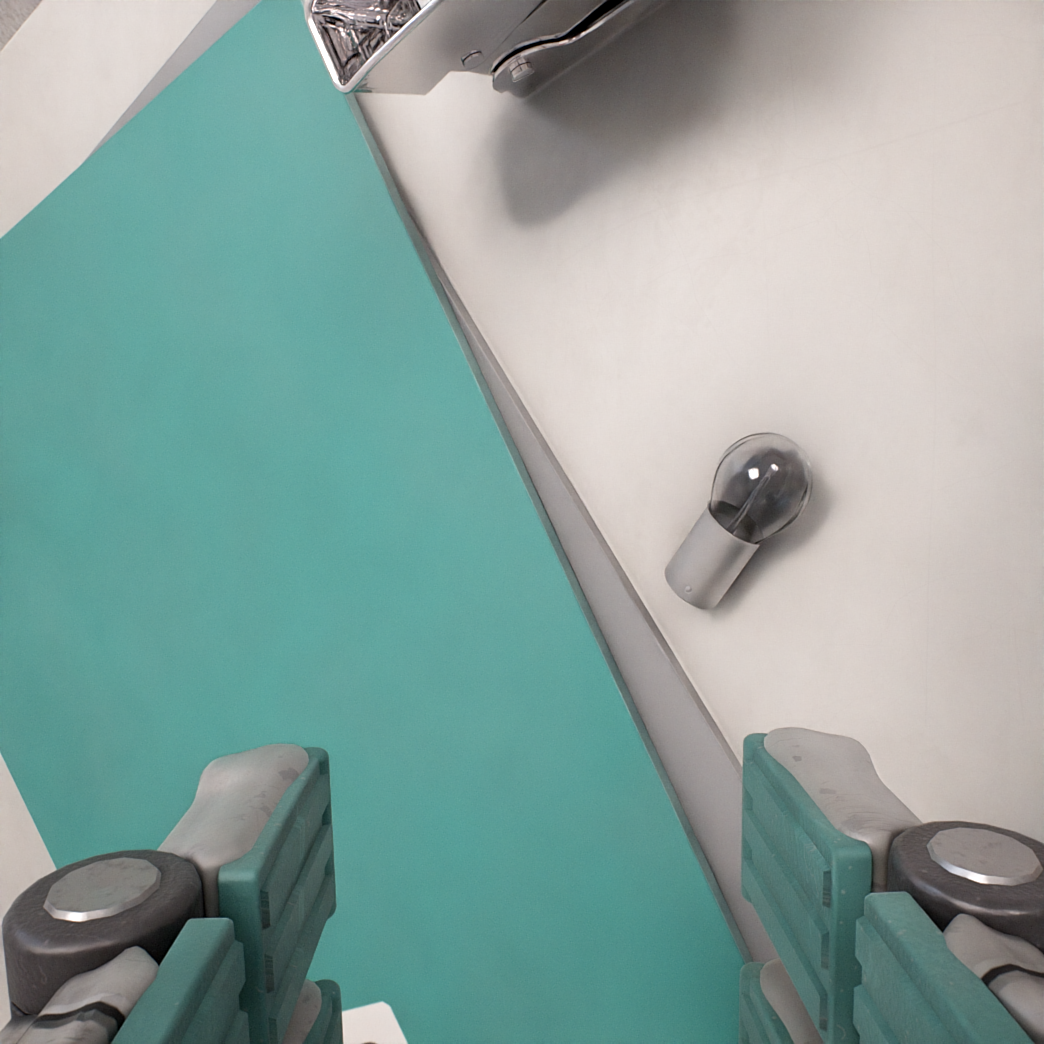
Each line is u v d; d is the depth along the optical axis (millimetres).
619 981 259
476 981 278
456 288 249
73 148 286
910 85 201
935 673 224
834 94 207
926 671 224
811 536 228
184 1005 63
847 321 215
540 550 242
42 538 307
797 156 212
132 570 296
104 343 282
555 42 214
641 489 241
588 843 254
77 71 280
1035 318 201
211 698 294
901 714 228
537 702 251
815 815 88
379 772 275
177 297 268
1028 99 194
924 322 209
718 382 229
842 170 209
